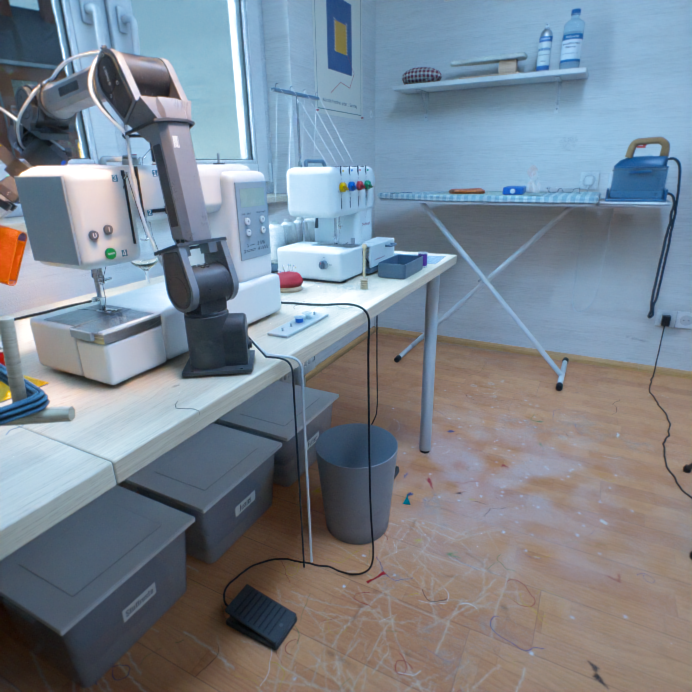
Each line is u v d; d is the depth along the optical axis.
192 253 0.915
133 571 1.039
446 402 2.221
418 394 2.303
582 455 1.801
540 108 2.354
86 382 0.687
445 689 1.006
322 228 1.419
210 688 1.016
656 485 1.627
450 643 1.102
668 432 1.932
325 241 1.428
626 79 2.165
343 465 1.525
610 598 1.209
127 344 0.667
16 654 1.095
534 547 1.373
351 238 1.313
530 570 1.296
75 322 0.674
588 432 1.953
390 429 2.002
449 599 1.214
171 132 0.615
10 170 0.804
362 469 1.276
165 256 0.651
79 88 0.688
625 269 2.403
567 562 1.320
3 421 0.333
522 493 1.599
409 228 2.856
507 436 1.935
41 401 0.352
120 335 0.654
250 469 1.375
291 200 1.271
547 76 2.151
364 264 1.156
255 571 1.308
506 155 2.490
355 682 1.022
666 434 1.929
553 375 2.483
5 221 1.146
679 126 2.131
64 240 0.626
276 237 1.329
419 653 1.081
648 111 2.165
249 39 1.894
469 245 2.723
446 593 1.231
